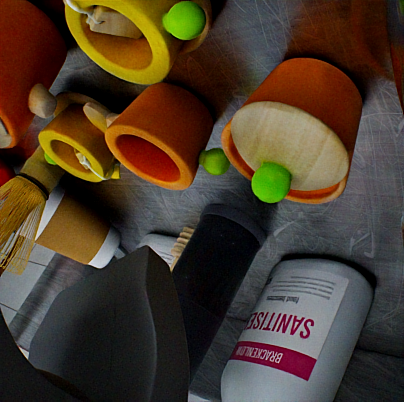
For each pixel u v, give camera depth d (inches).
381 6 7.52
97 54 9.31
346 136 8.43
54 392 5.08
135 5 7.80
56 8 11.23
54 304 8.97
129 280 7.68
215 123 12.17
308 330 13.82
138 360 6.73
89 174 14.39
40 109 11.07
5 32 10.63
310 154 7.60
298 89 8.41
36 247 41.12
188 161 11.03
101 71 12.54
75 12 8.54
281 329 14.26
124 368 6.83
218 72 10.60
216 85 10.99
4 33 10.61
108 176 14.25
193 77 11.12
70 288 8.98
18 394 4.75
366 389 18.94
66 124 13.29
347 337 14.02
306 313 14.15
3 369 4.74
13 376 4.80
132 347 6.94
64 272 22.37
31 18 11.07
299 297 14.61
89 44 9.17
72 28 8.97
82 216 19.80
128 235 21.85
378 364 19.32
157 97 11.21
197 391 23.02
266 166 7.87
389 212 11.83
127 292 7.46
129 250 23.55
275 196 7.80
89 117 13.28
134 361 6.78
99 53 9.29
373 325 17.74
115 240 20.52
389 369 18.95
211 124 11.84
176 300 7.75
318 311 14.05
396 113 9.21
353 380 19.46
